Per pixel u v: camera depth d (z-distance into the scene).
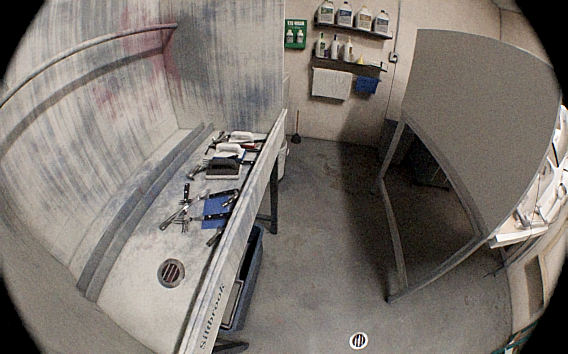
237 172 0.608
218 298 0.288
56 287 0.109
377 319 0.839
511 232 0.281
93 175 0.428
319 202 1.592
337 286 1.045
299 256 1.219
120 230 0.383
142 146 0.671
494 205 0.310
